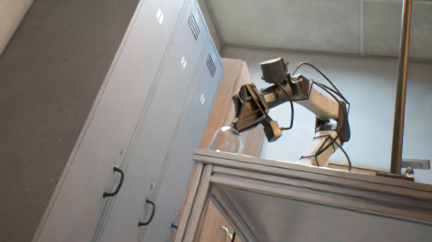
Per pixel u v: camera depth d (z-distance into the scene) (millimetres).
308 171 849
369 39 3319
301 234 1150
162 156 1949
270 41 3666
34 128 1476
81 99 1494
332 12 3198
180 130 2096
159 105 1889
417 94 3214
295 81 1346
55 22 1737
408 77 3303
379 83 3334
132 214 1752
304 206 974
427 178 2887
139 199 1794
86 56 1597
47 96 1539
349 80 3408
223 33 3754
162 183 1968
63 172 1359
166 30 1896
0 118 1537
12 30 1757
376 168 2977
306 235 1145
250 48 3803
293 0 3208
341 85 3402
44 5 1809
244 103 1237
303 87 1342
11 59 1684
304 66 3574
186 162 2186
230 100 2614
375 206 794
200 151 934
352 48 3453
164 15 1870
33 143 1444
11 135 1484
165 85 1925
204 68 2305
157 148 1901
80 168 1433
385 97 3262
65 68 1590
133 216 1760
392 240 994
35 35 1724
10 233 1288
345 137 1474
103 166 1549
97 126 1500
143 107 1772
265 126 1261
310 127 3278
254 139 3064
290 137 3273
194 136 2252
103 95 1518
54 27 1722
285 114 3385
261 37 3656
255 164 886
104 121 1534
